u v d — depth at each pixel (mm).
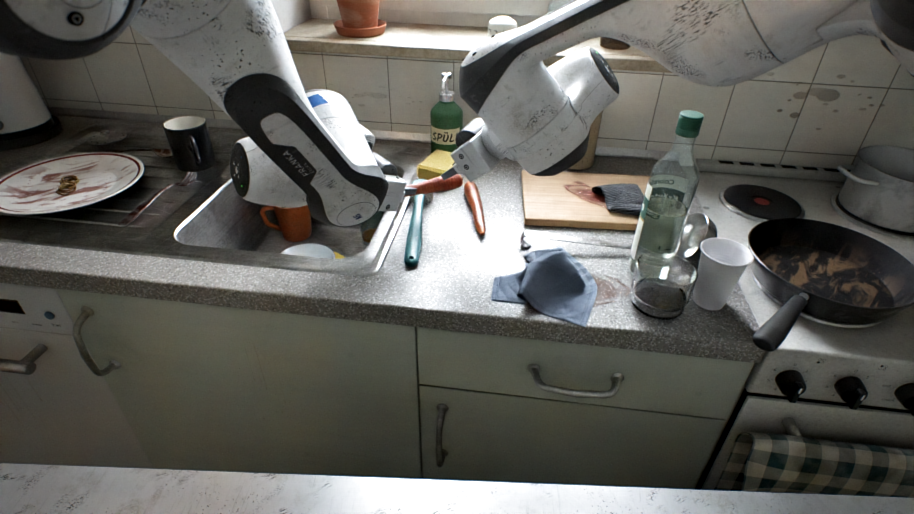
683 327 741
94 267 823
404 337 812
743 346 723
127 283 807
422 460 993
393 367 855
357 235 1224
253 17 435
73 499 623
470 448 952
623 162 1190
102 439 1111
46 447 1160
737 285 824
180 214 955
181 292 803
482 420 903
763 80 1089
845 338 745
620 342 747
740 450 810
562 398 845
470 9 1257
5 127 1149
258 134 487
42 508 613
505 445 934
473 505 629
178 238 911
